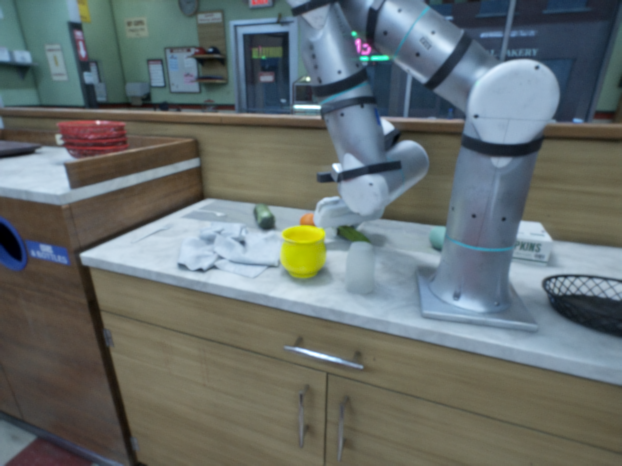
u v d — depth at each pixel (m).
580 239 0.993
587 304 0.703
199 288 0.801
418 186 1.100
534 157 0.572
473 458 0.714
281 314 0.761
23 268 1.026
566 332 0.623
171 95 5.236
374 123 0.665
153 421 1.095
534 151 0.561
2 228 1.241
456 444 0.716
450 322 0.649
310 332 0.750
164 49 4.995
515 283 0.783
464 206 0.625
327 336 0.738
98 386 1.110
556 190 0.972
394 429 0.761
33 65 4.039
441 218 1.109
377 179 0.672
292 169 1.231
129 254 0.914
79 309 1.000
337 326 0.719
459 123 0.980
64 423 1.288
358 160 0.678
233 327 0.827
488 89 0.531
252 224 1.122
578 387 0.588
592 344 0.593
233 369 0.878
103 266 0.895
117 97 5.364
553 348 0.584
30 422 1.392
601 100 3.514
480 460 0.709
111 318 0.986
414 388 0.705
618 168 0.907
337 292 0.744
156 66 5.141
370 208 0.693
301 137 1.179
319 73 0.643
